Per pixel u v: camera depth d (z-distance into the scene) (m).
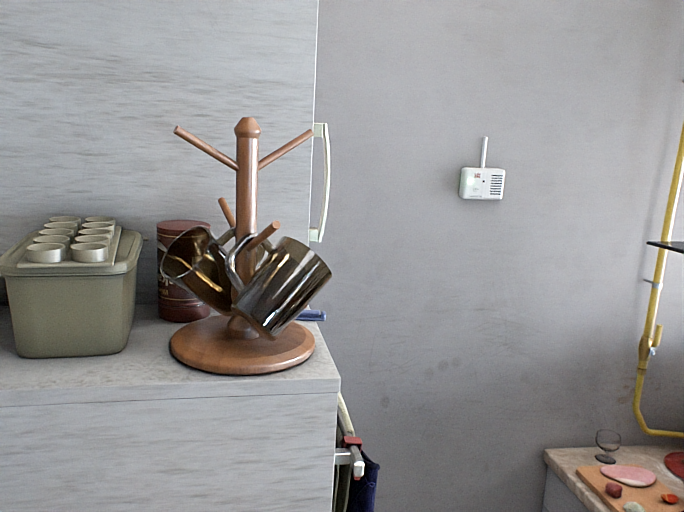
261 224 0.908
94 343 0.717
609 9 1.649
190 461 0.692
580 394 1.927
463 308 1.788
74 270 0.684
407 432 1.855
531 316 1.832
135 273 0.818
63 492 0.675
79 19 0.804
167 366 0.706
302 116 0.881
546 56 1.650
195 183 0.878
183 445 0.686
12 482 0.662
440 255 1.735
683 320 1.924
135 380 0.669
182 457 0.690
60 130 0.831
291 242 0.923
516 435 1.924
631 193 1.790
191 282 0.828
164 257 0.821
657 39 1.691
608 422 1.970
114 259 0.703
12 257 0.708
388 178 1.655
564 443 1.961
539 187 1.737
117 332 0.725
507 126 1.678
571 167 1.739
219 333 0.761
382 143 1.629
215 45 0.838
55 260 0.674
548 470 1.959
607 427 1.974
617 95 1.710
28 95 0.815
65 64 0.813
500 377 1.864
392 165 1.648
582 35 1.653
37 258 0.667
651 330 1.841
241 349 0.716
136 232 0.852
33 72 0.809
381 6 1.546
